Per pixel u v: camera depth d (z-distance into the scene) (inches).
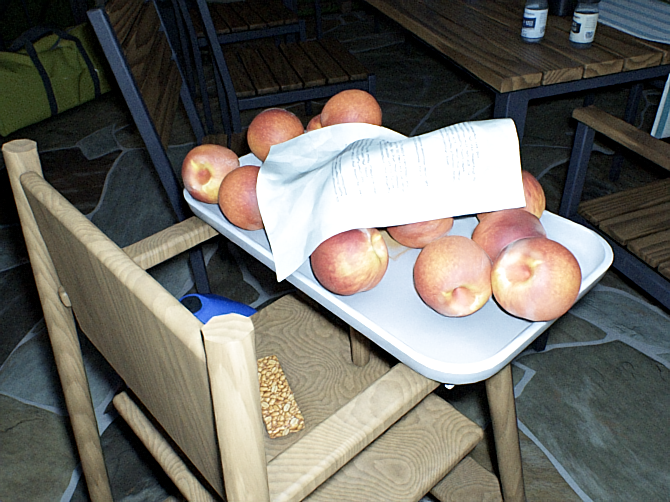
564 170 90.78
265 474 15.38
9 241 82.24
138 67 46.35
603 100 110.99
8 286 74.12
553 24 53.50
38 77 110.29
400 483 25.10
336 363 30.74
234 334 13.05
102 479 32.56
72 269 21.23
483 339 20.92
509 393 25.47
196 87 126.37
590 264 23.91
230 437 14.14
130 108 44.27
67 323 25.97
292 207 24.32
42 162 101.28
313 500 24.67
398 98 116.37
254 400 13.97
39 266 23.85
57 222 19.57
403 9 59.84
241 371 13.26
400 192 22.53
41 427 56.38
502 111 48.69
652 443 51.87
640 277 44.87
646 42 48.45
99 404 58.39
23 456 53.86
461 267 20.11
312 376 30.10
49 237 21.88
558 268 18.72
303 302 34.70
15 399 59.39
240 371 13.25
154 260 26.84
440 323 21.66
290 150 27.70
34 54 110.01
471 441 26.72
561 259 18.89
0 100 107.02
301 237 23.33
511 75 44.00
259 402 14.23
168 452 26.88
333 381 29.78
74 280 21.89
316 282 23.90
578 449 51.75
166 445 27.18
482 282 20.38
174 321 14.78
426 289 20.77
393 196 22.48
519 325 21.39
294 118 30.09
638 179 87.65
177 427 19.50
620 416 54.29
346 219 21.75
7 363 63.37
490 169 22.68
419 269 21.05
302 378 30.03
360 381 29.69
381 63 132.89
